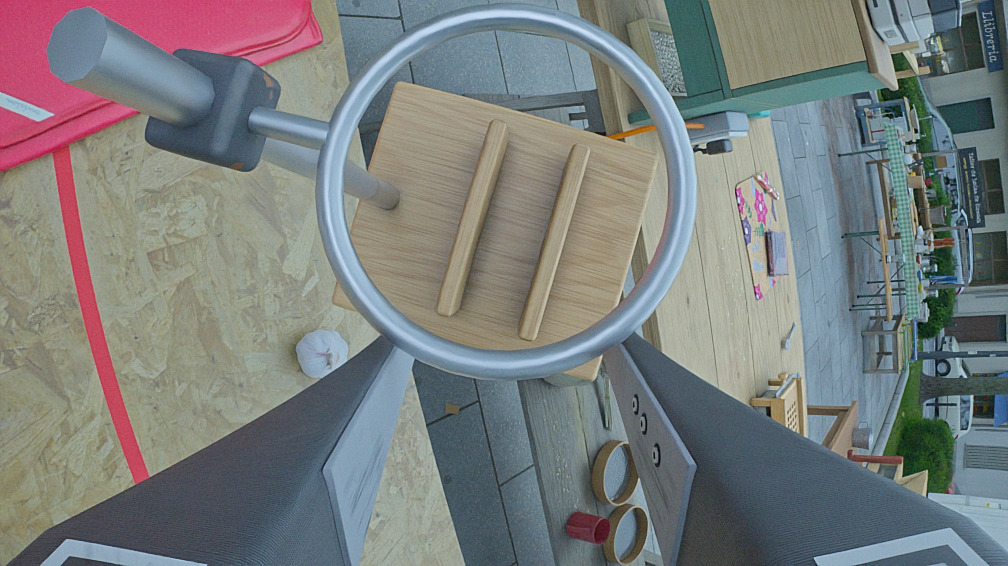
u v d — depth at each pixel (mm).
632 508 1792
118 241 427
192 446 464
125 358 426
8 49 334
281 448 71
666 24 943
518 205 283
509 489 1843
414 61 1664
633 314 108
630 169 282
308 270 562
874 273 6617
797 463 65
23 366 361
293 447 72
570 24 106
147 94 80
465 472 1718
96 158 411
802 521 53
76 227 399
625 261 284
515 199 283
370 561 585
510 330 286
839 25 629
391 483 614
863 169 6616
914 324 5579
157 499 56
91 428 398
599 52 107
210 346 485
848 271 5393
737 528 55
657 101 106
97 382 406
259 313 523
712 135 922
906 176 5179
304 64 564
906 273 5193
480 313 285
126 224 432
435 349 109
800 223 4189
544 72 2087
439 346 109
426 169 283
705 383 94
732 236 1154
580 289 285
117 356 421
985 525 2536
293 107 555
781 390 1170
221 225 499
